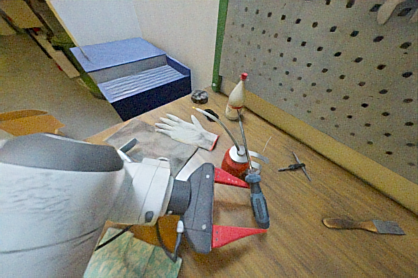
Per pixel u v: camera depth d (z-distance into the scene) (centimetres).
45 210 7.8
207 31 55.6
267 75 42.2
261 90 46.6
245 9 40.8
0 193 7.0
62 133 140.3
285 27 32.6
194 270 26.5
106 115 165.4
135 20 94.4
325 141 44.1
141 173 18.5
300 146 47.5
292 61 35.2
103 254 26.8
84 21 79.6
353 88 29.5
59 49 128.3
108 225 30.3
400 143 28.6
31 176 7.7
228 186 37.3
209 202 22.2
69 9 73.4
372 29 23.7
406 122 26.5
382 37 25.9
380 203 36.5
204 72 71.1
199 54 66.6
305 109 39.2
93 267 25.4
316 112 37.5
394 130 28.3
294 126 49.4
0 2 185.4
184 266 26.8
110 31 89.7
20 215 7.2
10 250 6.9
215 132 49.6
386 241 31.1
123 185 16.5
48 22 144.4
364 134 32.3
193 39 64.1
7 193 7.1
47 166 8.2
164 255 27.3
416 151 27.5
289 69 36.8
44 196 7.8
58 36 133.7
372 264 28.4
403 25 21.4
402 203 37.6
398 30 22.0
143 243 28.5
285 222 32.5
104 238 28.0
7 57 246.3
